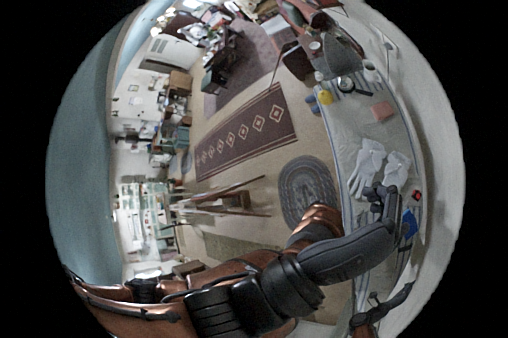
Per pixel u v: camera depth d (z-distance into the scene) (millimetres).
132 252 3440
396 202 82
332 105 486
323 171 1326
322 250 93
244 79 2032
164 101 3000
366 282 377
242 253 2138
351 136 451
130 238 3534
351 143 454
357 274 81
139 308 61
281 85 1592
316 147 1368
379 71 308
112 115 1966
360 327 150
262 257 443
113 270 1664
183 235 3937
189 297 97
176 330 59
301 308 71
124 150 3801
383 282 258
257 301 86
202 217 2969
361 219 432
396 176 330
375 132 384
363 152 409
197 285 303
